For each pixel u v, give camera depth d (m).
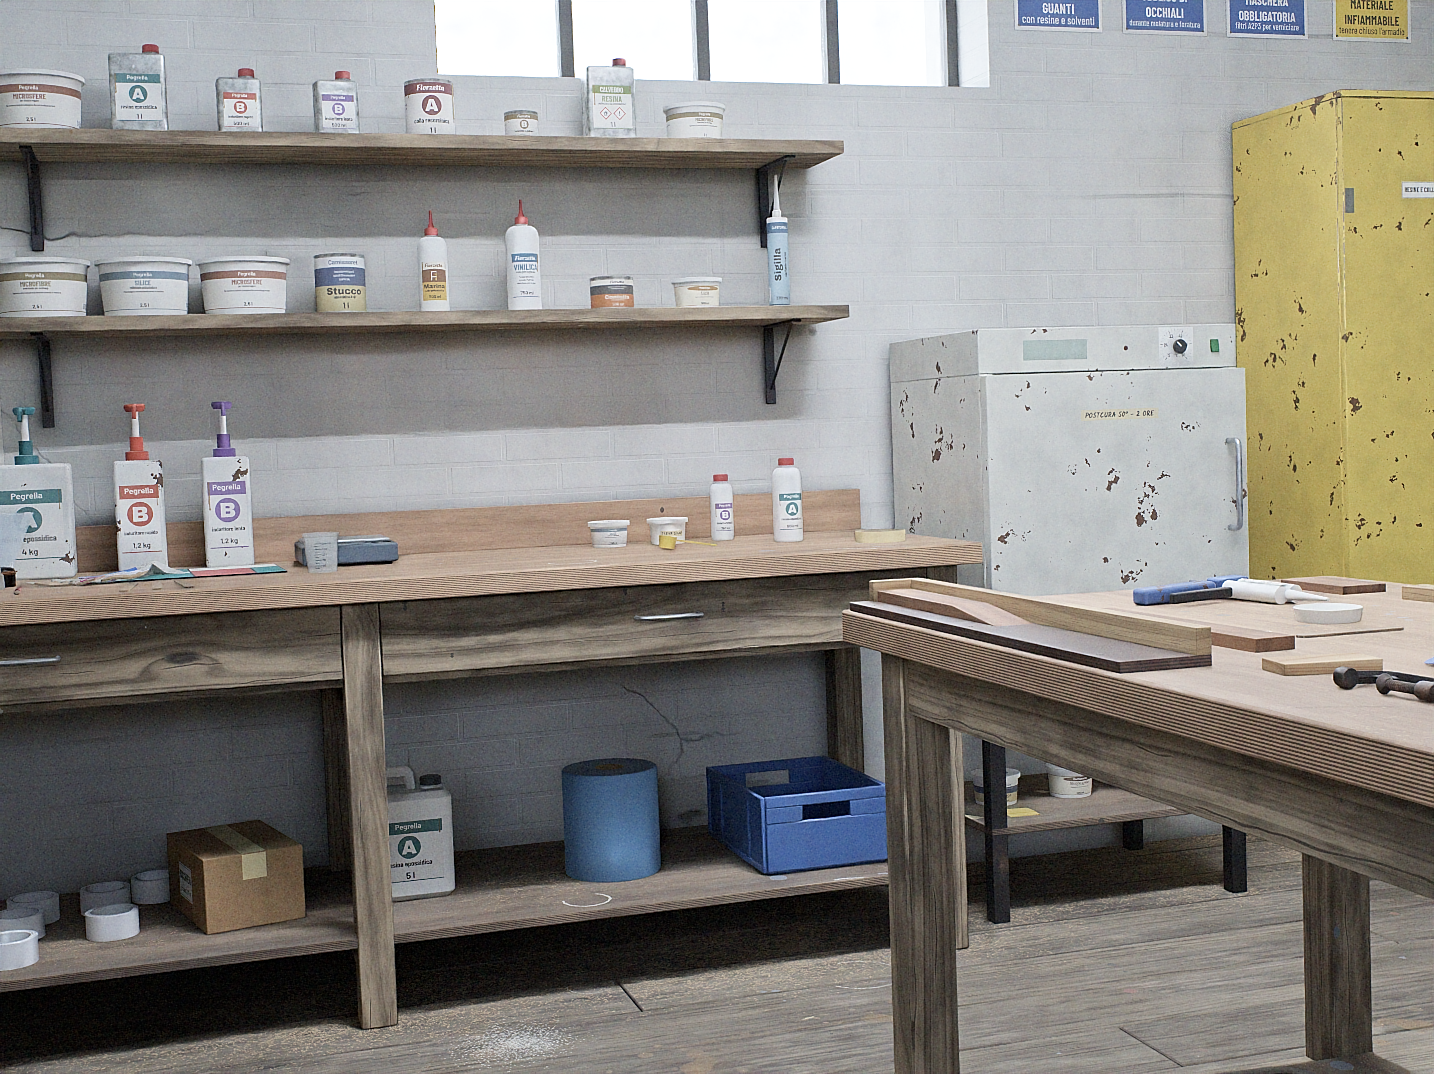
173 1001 3.612
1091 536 3.930
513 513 4.079
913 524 4.254
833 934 3.910
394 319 3.761
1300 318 4.388
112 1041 3.382
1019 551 3.878
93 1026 3.475
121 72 3.661
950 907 2.379
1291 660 1.691
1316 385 4.341
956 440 3.996
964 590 2.259
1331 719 1.429
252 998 3.612
